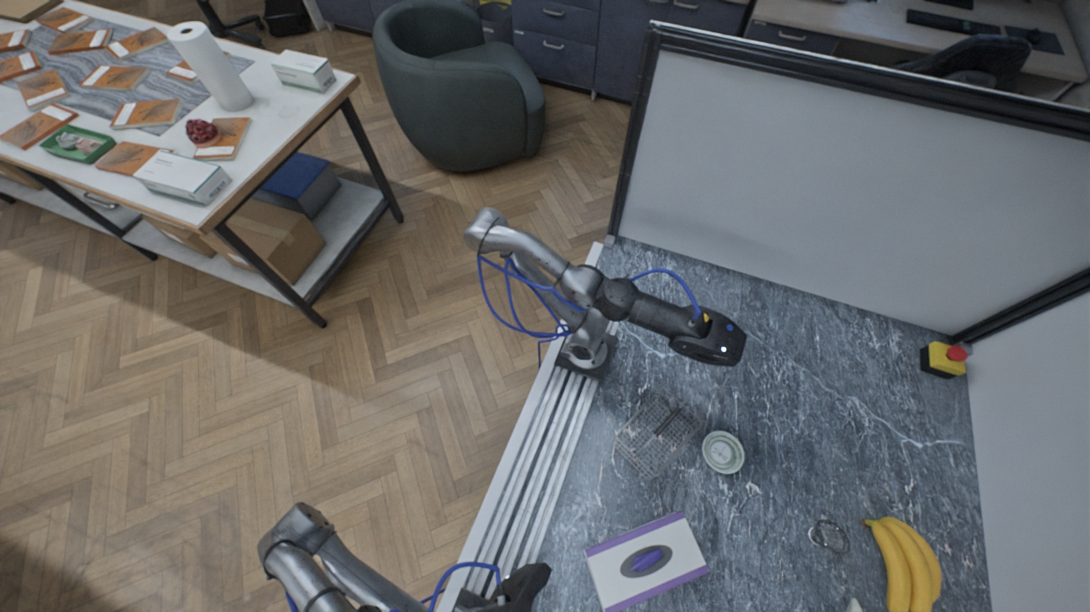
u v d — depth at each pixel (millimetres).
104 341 2044
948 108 687
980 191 803
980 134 726
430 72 1965
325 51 3275
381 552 1610
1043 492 816
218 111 1577
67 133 1474
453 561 1597
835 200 931
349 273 2246
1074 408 812
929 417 1025
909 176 829
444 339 2056
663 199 1114
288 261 1885
